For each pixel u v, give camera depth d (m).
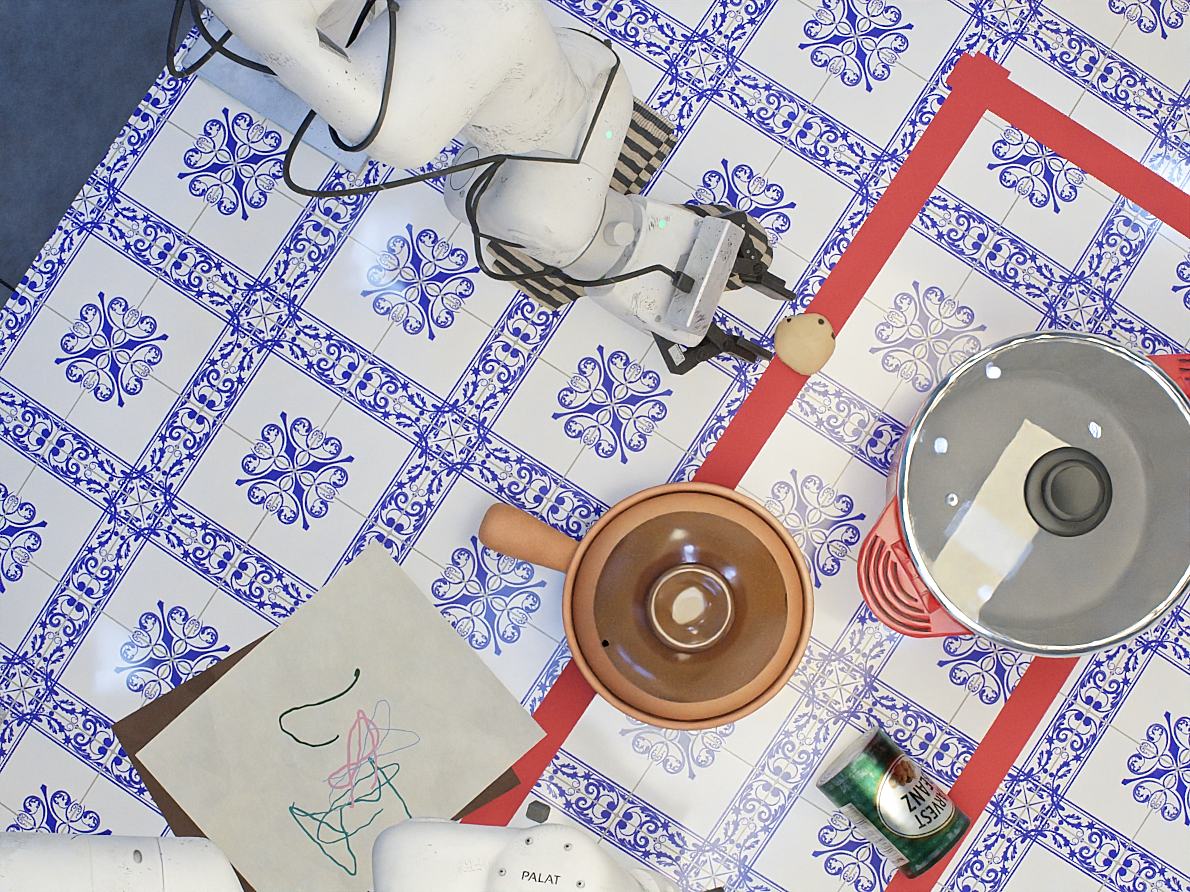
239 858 1.660
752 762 1.667
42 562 1.676
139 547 1.677
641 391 1.685
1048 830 1.663
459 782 1.664
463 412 1.684
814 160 1.697
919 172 1.696
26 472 1.681
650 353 1.687
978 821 1.664
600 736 1.668
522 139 1.283
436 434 1.683
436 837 1.189
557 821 1.664
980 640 1.673
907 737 1.668
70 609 1.674
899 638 1.673
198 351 1.687
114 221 1.694
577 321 1.688
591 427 1.683
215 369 1.686
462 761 1.665
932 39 1.703
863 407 1.684
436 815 1.662
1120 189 1.695
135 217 1.694
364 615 1.672
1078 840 1.662
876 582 1.498
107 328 1.688
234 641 1.672
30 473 1.681
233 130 1.698
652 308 1.570
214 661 1.671
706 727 1.594
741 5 1.705
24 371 1.686
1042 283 1.691
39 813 1.663
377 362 1.686
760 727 1.668
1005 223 1.694
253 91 1.691
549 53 1.227
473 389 1.685
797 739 1.668
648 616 1.557
